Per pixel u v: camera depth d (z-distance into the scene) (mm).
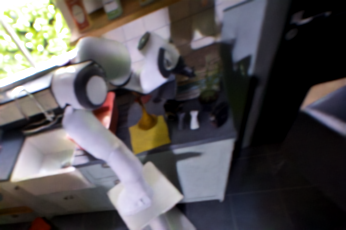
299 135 1299
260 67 1317
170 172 1452
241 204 1783
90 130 627
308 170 1369
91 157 1366
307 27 1137
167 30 1169
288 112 1630
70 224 2352
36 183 1636
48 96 1599
